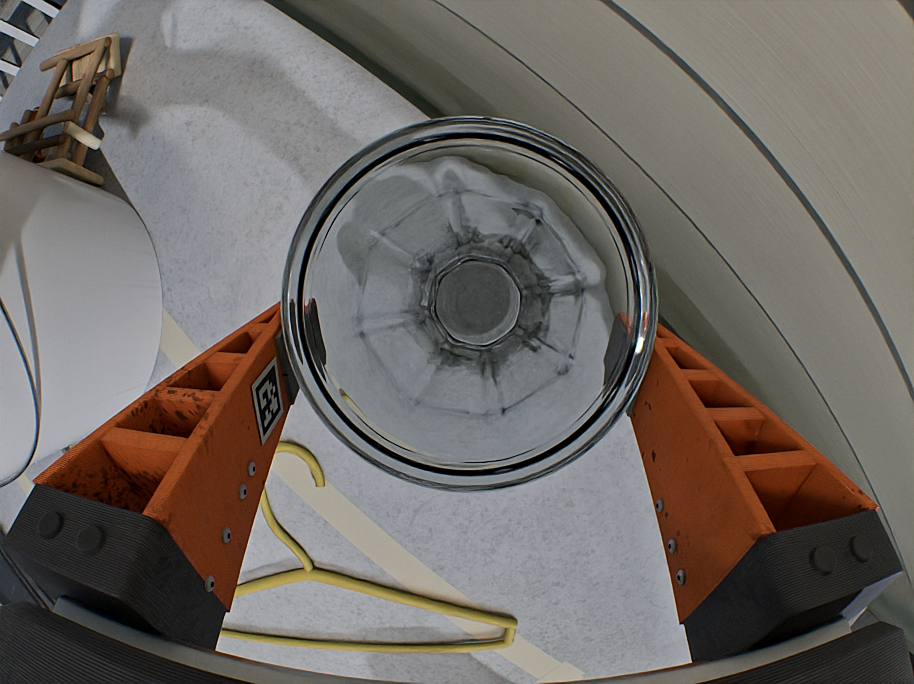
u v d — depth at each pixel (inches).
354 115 12.05
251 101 12.18
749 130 6.37
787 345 11.20
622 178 12.29
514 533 12.79
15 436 7.09
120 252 10.73
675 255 13.39
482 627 13.15
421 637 13.33
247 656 13.97
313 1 17.88
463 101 17.11
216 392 2.77
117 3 12.09
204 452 2.36
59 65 10.66
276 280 12.59
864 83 3.38
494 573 12.95
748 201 7.96
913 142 3.25
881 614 18.62
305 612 13.53
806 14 3.36
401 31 14.37
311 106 12.10
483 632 13.16
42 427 8.13
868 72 3.19
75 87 11.54
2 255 6.14
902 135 3.36
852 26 2.89
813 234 6.85
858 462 11.24
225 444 2.63
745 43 4.65
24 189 7.12
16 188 6.82
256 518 13.30
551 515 12.67
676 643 12.84
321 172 12.25
